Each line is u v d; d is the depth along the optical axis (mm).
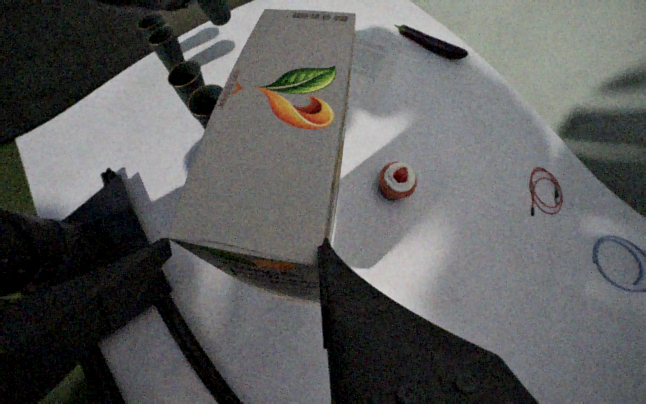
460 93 697
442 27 796
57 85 1591
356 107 668
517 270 543
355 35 757
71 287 72
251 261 138
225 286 529
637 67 583
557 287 527
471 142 646
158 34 598
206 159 142
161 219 569
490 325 504
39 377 54
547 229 575
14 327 54
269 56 171
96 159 616
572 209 594
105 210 534
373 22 783
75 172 603
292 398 460
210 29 768
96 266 440
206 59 721
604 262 547
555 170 631
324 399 460
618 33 578
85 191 586
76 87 1689
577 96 702
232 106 155
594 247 558
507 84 724
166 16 1753
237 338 496
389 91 688
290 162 139
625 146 671
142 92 685
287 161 140
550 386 458
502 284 533
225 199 132
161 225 565
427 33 778
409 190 546
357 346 56
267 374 475
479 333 500
